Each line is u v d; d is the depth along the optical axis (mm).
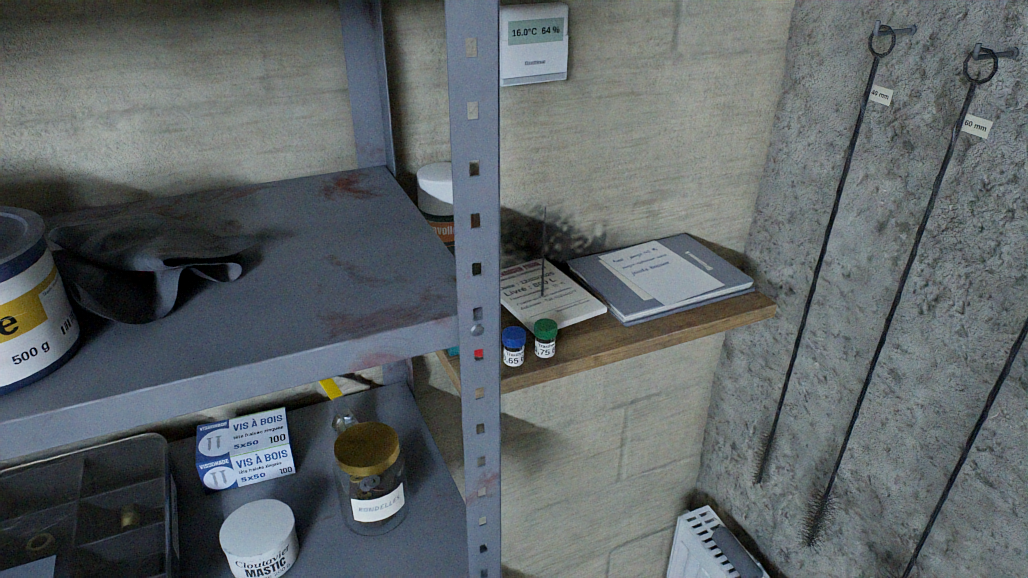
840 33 888
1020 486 790
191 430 878
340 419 856
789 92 993
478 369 562
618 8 839
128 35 643
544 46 793
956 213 799
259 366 482
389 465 702
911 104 820
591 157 929
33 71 626
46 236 635
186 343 497
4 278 423
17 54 615
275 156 752
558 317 843
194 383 467
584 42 842
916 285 866
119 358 481
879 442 970
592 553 1407
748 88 980
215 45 677
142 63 659
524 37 777
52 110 647
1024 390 765
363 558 716
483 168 473
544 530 1302
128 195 710
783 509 1195
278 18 689
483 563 693
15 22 604
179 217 671
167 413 470
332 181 751
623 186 975
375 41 724
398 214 683
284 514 706
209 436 795
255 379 485
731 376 1238
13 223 460
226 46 681
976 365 812
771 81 991
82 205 697
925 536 863
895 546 985
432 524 754
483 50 432
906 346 895
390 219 673
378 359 521
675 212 1040
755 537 1283
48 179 673
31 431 436
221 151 727
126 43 645
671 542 1519
